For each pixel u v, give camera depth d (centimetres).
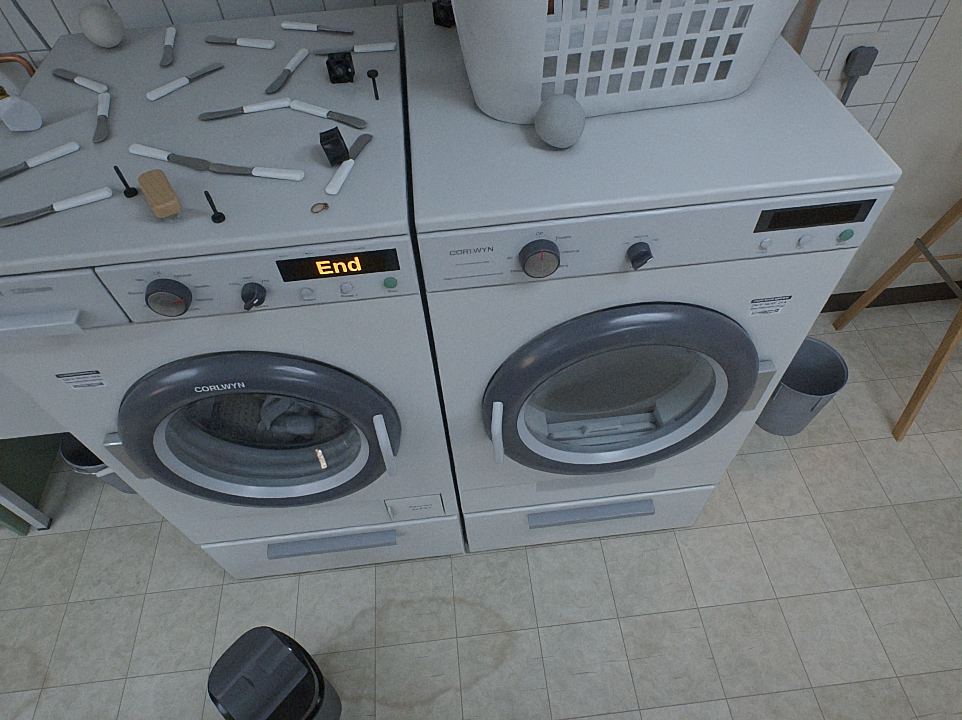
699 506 171.5
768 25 87.1
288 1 131.7
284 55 113.2
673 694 159.2
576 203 83.3
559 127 86.0
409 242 85.0
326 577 181.9
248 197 87.1
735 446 144.8
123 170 92.6
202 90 106.5
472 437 128.9
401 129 96.5
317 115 99.5
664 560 180.6
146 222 84.7
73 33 132.3
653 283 97.2
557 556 182.8
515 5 78.6
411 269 88.8
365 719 158.7
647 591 175.4
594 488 155.5
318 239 83.0
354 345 101.5
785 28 137.2
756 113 94.6
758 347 114.0
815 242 93.1
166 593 181.1
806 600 172.0
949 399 210.3
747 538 183.6
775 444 202.6
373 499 146.9
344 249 84.6
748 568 178.2
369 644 169.9
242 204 86.2
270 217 84.2
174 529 193.4
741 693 158.7
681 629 168.8
